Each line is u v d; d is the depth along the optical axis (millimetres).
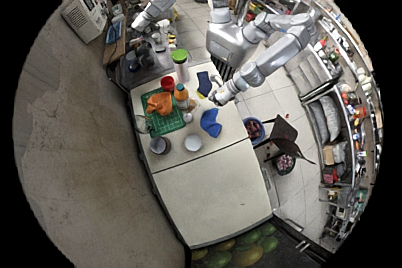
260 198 592
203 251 487
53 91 169
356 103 664
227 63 808
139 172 634
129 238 273
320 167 1424
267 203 583
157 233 459
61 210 103
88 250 94
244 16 502
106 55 504
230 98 448
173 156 638
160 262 301
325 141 1392
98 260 93
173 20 1170
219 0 436
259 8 1537
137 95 703
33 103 89
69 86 249
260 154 1486
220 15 532
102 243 156
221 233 548
